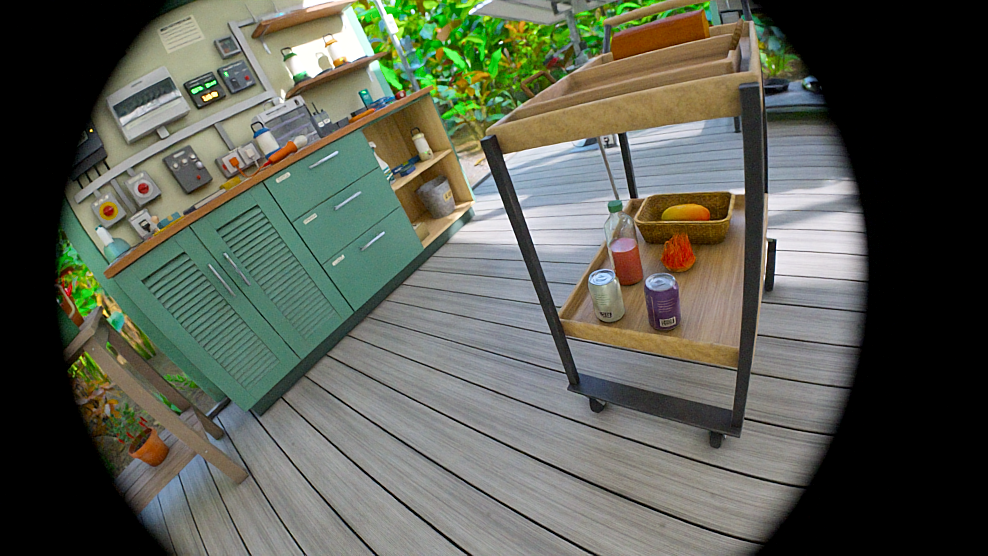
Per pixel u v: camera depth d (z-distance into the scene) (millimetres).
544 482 862
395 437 1200
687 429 818
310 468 1194
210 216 1325
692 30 620
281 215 1531
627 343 728
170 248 1230
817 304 904
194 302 1307
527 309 1447
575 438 926
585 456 875
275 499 1130
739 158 1742
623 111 451
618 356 1085
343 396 1456
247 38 1684
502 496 874
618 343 744
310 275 1650
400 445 1136
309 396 1546
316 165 1586
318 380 1621
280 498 1127
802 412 710
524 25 5822
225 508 1169
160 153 1475
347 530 946
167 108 1409
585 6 2245
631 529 695
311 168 1571
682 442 798
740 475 680
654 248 945
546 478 869
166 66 1430
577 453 890
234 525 1095
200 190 1622
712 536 612
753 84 330
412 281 2069
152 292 1197
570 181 2350
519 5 2408
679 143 2177
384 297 2021
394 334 1686
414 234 2081
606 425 920
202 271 1319
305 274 1641
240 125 1724
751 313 490
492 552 768
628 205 1118
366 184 1827
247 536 1034
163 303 1233
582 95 516
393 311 1869
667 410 751
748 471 677
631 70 657
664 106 416
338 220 1731
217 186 1677
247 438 1465
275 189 1502
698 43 557
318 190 1645
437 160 2209
